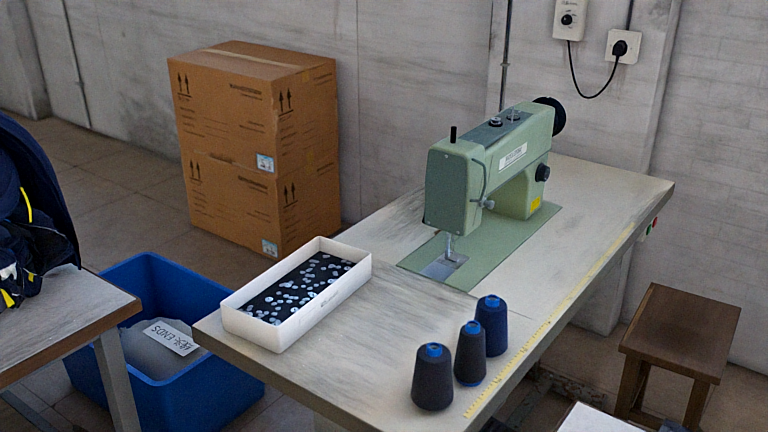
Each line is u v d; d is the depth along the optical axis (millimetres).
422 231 1596
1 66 4466
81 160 3882
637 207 1705
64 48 4135
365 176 3019
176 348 2005
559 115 1649
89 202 3406
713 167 2103
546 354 2356
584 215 1667
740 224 2120
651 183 1831
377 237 1571
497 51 2262
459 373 1118
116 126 4119
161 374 1974
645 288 2402
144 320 2173
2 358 1191
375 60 2736
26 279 1323
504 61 1914
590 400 2101
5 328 1268
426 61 2590
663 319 1788
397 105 2756
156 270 2347
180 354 1981
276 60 2766
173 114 3716
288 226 2847
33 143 1255
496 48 2260
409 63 2641
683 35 2010
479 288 1384
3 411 1895
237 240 3023
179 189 3539
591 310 2431
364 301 1344
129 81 3850
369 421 1057
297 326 1224
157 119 3827
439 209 1387
